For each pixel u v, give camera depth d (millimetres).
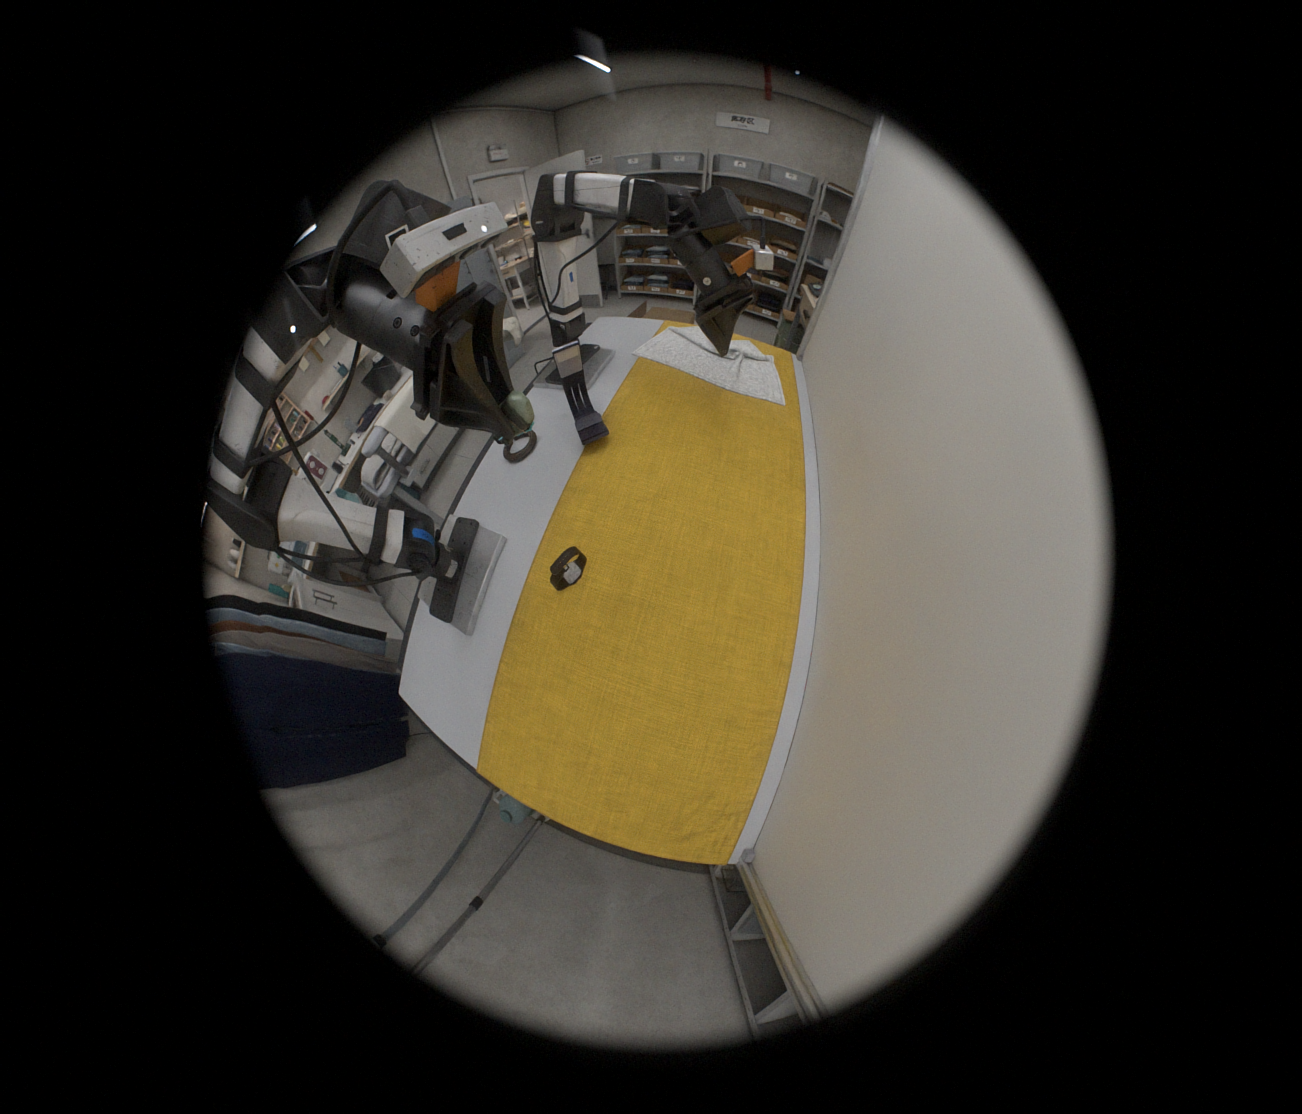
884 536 235
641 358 588
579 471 456
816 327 495
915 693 130
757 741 304
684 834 252
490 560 380
